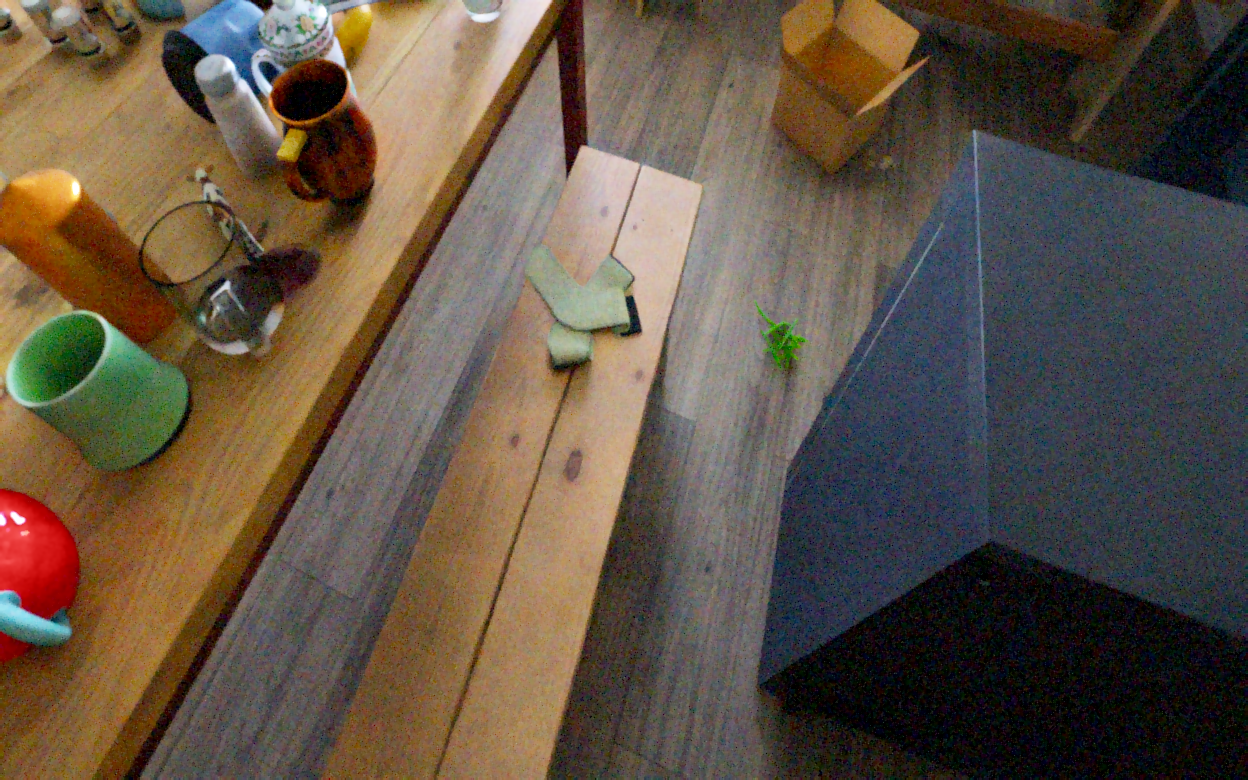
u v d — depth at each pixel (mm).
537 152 1766
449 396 1391
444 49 792
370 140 624
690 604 1199
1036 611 485
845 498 816
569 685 724
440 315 1492
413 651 734
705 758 1076
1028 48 2100
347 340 582
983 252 550
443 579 775
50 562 423
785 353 1463
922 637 622
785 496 1261
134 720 438
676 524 1273
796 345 1442
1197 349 508
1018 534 428
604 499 833
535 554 794
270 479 517
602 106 1870
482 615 757
